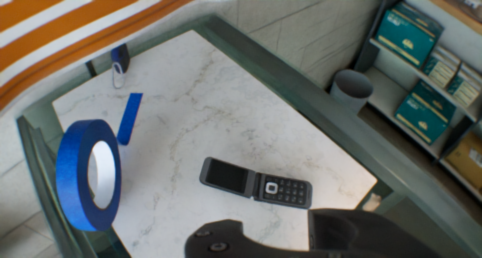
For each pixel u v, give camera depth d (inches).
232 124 16.46
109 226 11.37
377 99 65.50
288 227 12.89
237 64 19.73
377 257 2.74
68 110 16.46
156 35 22.60
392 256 2.63
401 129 63.10
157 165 14.54
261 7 29.67
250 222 12.97
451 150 53.83
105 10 7.34
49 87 18.03
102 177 12.66
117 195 12.88
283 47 39.00
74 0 6.39
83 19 7.02
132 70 18.92
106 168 12.73
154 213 12.93
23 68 6.61
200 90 18.00
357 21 52.35
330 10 41.27
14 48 5.99
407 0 54.76
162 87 18.01
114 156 12.89
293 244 12.39
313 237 5.32
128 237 12.08
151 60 19.63
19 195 21.24
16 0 5.17
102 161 12.64
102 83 18.04
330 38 48.46
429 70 48.71
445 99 56.26
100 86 17.86
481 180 48.30
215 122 16.48
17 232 23.43
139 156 14.79
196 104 17.25
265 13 30.90
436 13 50.56
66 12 6.47
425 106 54.17
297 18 36.32
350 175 14.75
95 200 11.82
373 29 53.80
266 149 15.53
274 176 14.18
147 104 17.07
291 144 15.82
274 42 36.46
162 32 22.84
